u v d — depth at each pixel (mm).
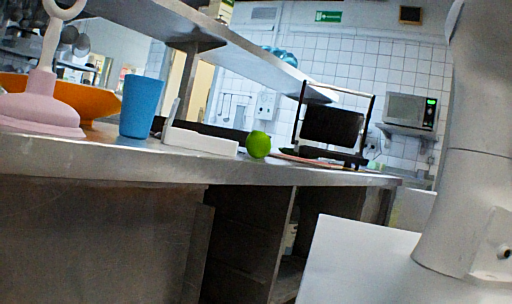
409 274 367
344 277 329
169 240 551
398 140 3905
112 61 8139
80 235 414
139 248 501
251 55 1432
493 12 359
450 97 3638
